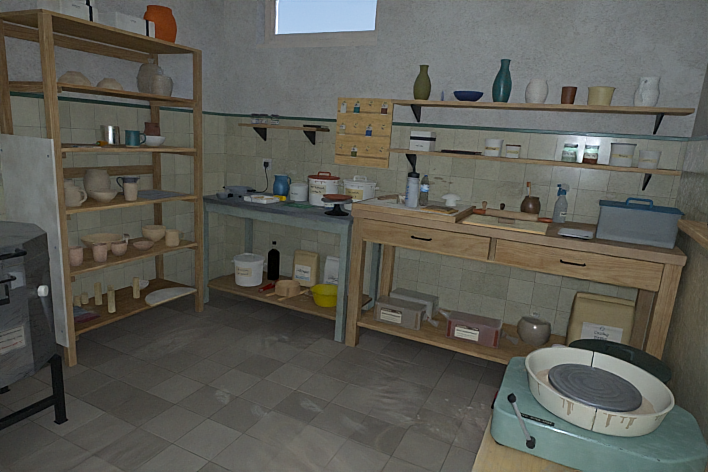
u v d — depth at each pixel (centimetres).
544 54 262.0
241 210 306.4
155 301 281.3
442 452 191.4
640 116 246.7
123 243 269.0
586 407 119.8
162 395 218.1
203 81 346.0
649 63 241.0
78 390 217.6
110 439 185.8
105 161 284.0
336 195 291.6
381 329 271.8
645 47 240.6
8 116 227.7
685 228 130.8
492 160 263.0
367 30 318.1
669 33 235.2
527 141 273.0
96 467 170.5
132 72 292.0
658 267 200.7
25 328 168.9
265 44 342.8
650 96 228.9
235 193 310.2
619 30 244.4
